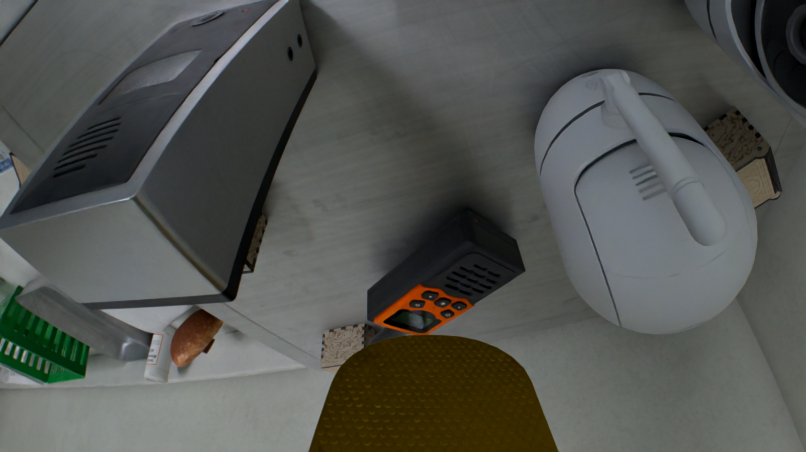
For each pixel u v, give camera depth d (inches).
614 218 4.58
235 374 17.83
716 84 7.66
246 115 3.29
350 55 5.55
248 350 18.68
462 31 5.73
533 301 14.75
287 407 17.26
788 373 14.59
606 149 5.10
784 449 13.67
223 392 17.82
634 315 4.84
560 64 6.66
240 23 3.49
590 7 5.80
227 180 2.94
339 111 6.36
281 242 8.83
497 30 5.86
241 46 3.10
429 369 6.43
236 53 2.99
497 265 9.17
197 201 2.44
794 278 13.50
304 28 4.81
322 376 18.34
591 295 5.19
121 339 17.52
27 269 9.58
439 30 5.62
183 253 2.25
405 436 4.77
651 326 4.94
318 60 5.44
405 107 6.69
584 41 6.34
